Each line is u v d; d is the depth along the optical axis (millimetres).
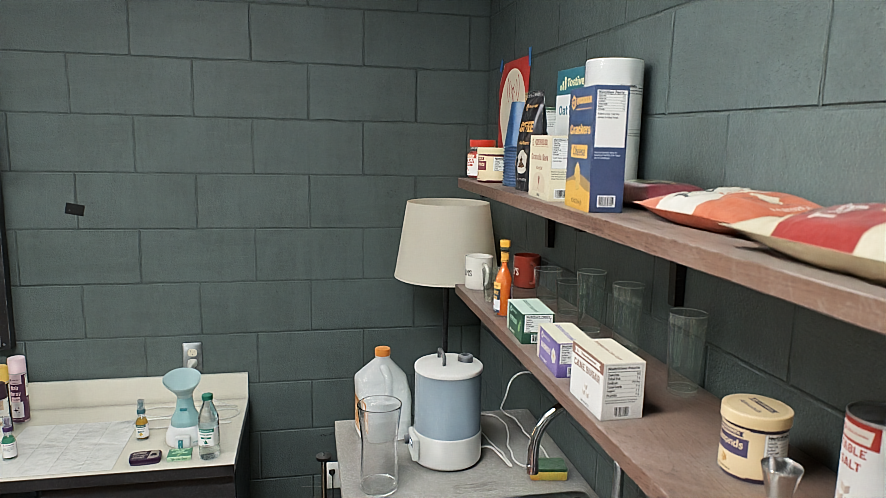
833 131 898
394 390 1924
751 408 877
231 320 2535
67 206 2351
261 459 2650
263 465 2656
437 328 2710
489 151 1742
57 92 2285
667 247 825
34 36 2243
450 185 2621
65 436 2219
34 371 2420
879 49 825
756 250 739
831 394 907
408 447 1830
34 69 2259
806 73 945
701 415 1079
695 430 1022
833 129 898
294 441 2666
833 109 898
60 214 2351
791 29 973
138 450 2136
